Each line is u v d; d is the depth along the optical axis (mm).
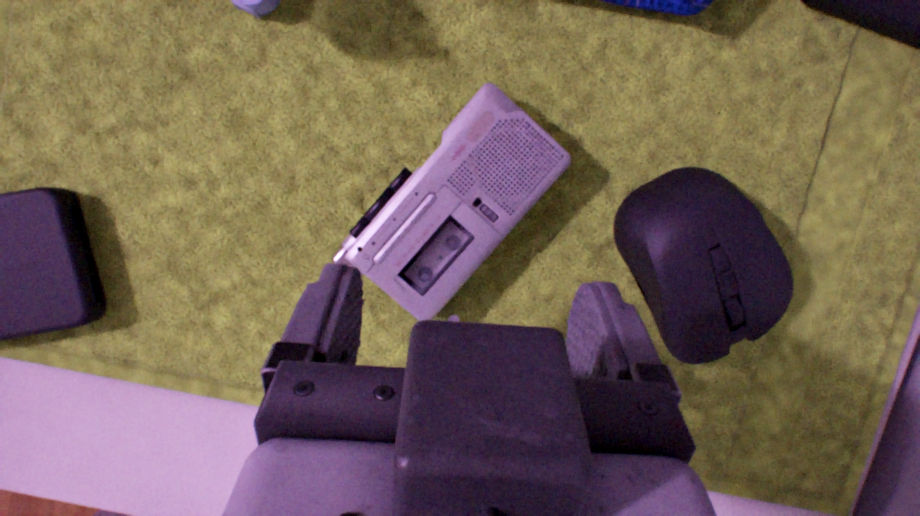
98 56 258
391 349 285
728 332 268
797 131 280
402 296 256
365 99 267
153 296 275
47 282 256
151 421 288
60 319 258
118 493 293
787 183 284
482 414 85
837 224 288
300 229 274
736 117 278
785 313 293
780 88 277
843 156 283
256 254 275
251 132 267
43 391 283
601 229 282
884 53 277
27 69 258
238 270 276
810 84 277
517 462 78
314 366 120
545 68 269
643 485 100
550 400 89
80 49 258
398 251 253
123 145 264
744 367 297
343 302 153
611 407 117
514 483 78
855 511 338
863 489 336
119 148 265
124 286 274
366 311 282
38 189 250
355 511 91
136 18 257
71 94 260
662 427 114
